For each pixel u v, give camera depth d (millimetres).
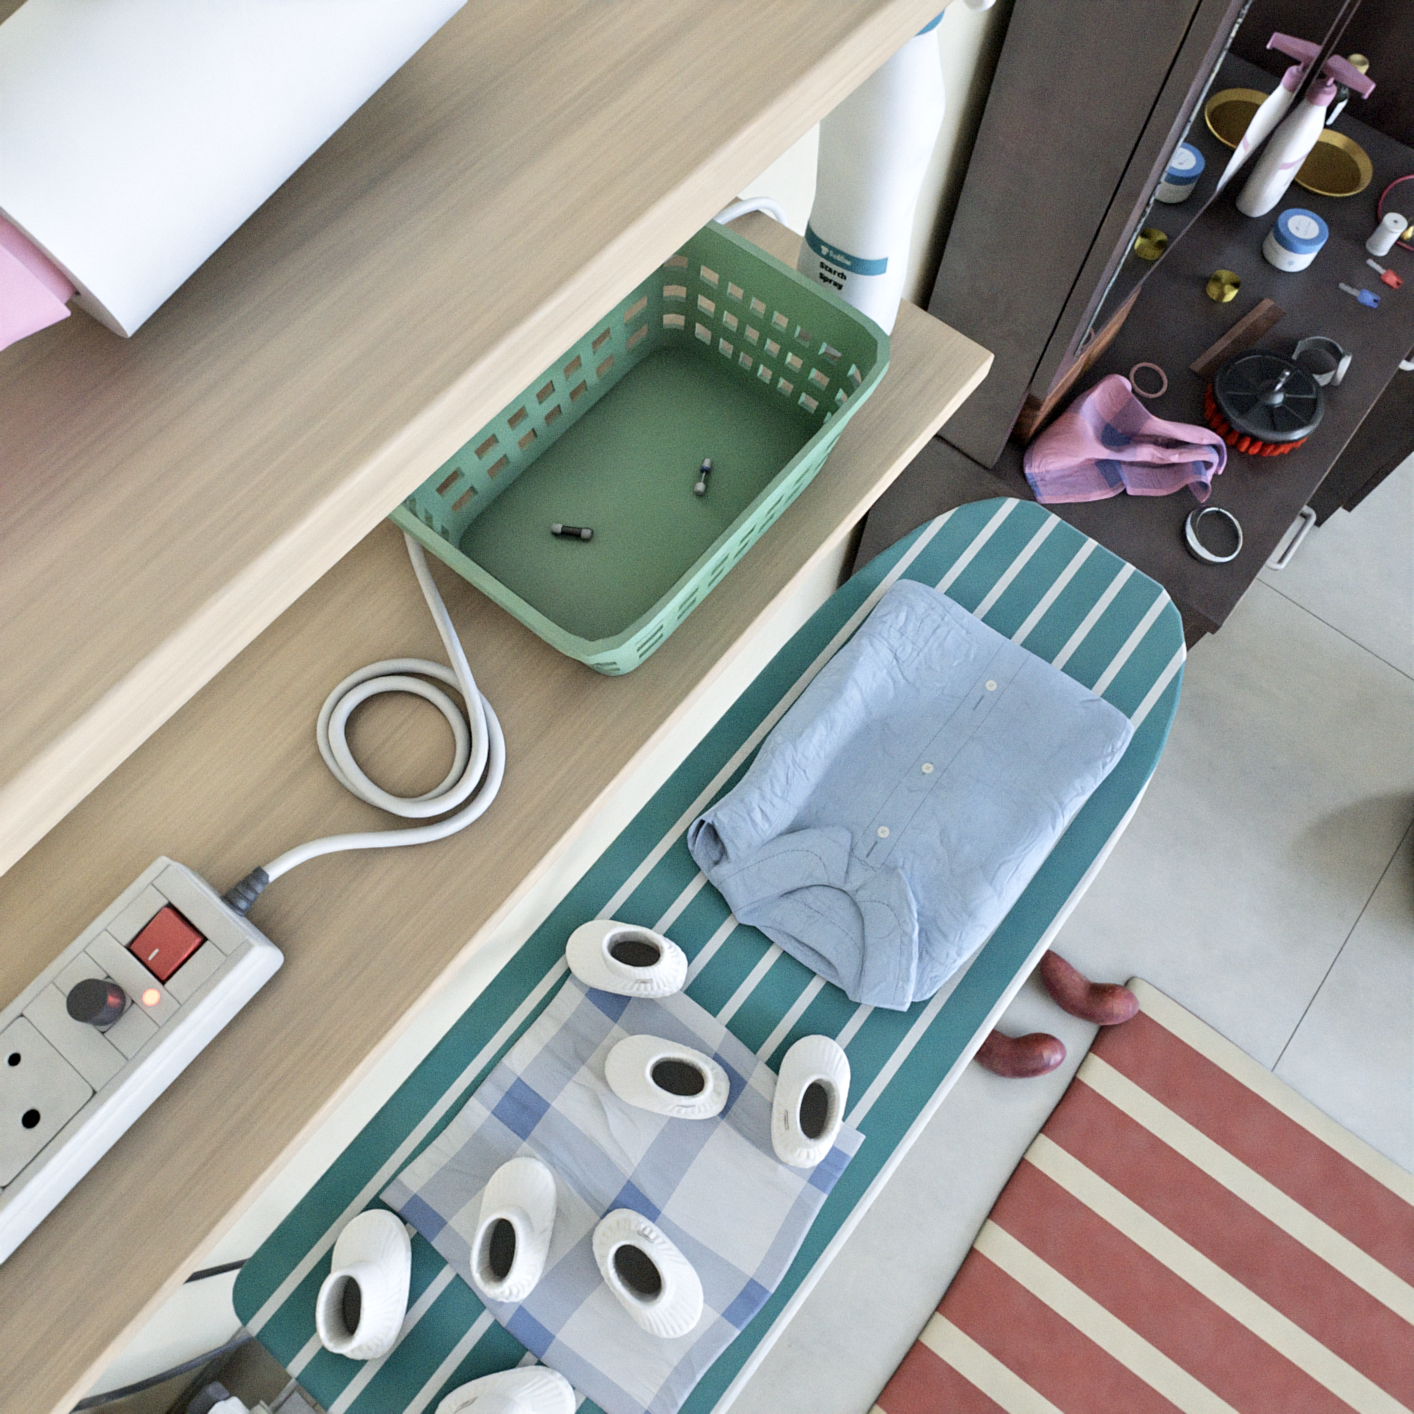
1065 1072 1689
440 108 241
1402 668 1968
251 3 186
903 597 1013
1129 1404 1509
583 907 953
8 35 178
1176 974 1750
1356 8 1393
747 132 242
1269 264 1333
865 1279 1573
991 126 876
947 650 1001
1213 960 1760
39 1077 408
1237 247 1342
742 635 526
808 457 479
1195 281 1319
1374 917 1792
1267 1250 1588
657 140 239
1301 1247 1590
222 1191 427
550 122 240
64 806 193
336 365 214
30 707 185
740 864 951
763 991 929
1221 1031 1717
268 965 444
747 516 463
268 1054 447
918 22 275
